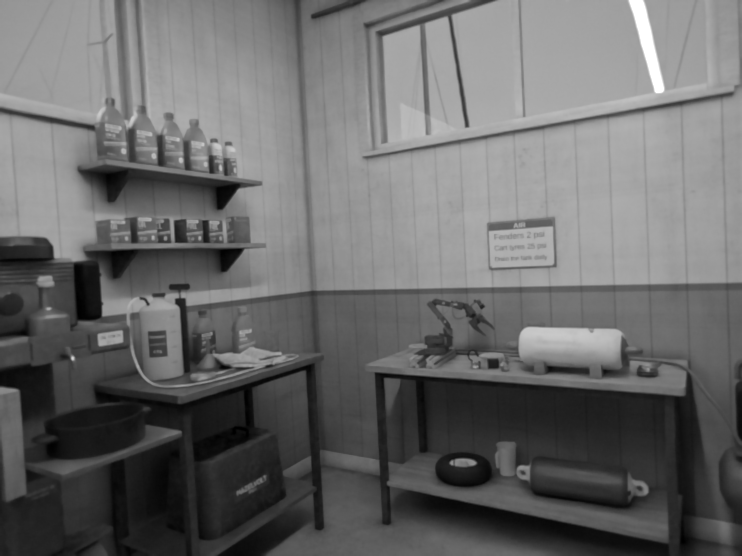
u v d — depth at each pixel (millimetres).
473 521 2427
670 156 2169
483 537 2285
